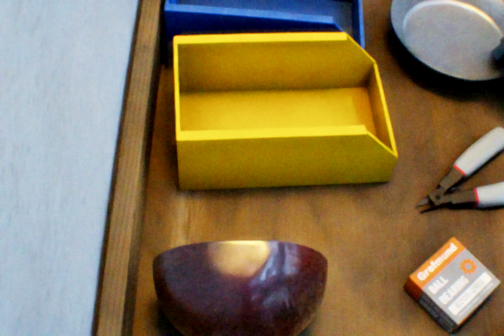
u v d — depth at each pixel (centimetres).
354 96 71.6
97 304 54.0
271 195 65.6
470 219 65.4
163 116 69.5
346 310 60.1
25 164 32.3
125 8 61.0
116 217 55.6
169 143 67.9
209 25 67.7
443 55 74.4
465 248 61.3
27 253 33.2
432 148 69.4
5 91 28.6
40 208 35.5
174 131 68.7
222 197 65.2
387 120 65.8
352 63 69.1
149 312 59.0
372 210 65.3
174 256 50.4
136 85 62.5
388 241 63.7
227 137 58.9
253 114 69.8
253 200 65.2
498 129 68.7
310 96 71.3
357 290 61.1
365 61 69.0
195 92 70.8
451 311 58.1
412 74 74.2
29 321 33.8
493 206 66.2
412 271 62.3
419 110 71.7
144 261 61.4
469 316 60.2
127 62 64.5
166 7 66.2
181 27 68.1
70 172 42.4
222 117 69.4
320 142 60.6
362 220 64.7
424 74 74.3
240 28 67.8
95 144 50.5
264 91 71.3
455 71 73.3
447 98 72.8
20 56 30.4
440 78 74.1
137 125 60.3
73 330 44.8
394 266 62.5
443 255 60.8
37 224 35.0
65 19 38.6
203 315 49.5
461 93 73.3
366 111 70.7
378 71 74.1
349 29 76.5
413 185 67.0
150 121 65.0
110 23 53.7
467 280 59.6
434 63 73.7
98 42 49.2
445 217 65.3
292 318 50.3
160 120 69.3
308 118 69.9
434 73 74.5
